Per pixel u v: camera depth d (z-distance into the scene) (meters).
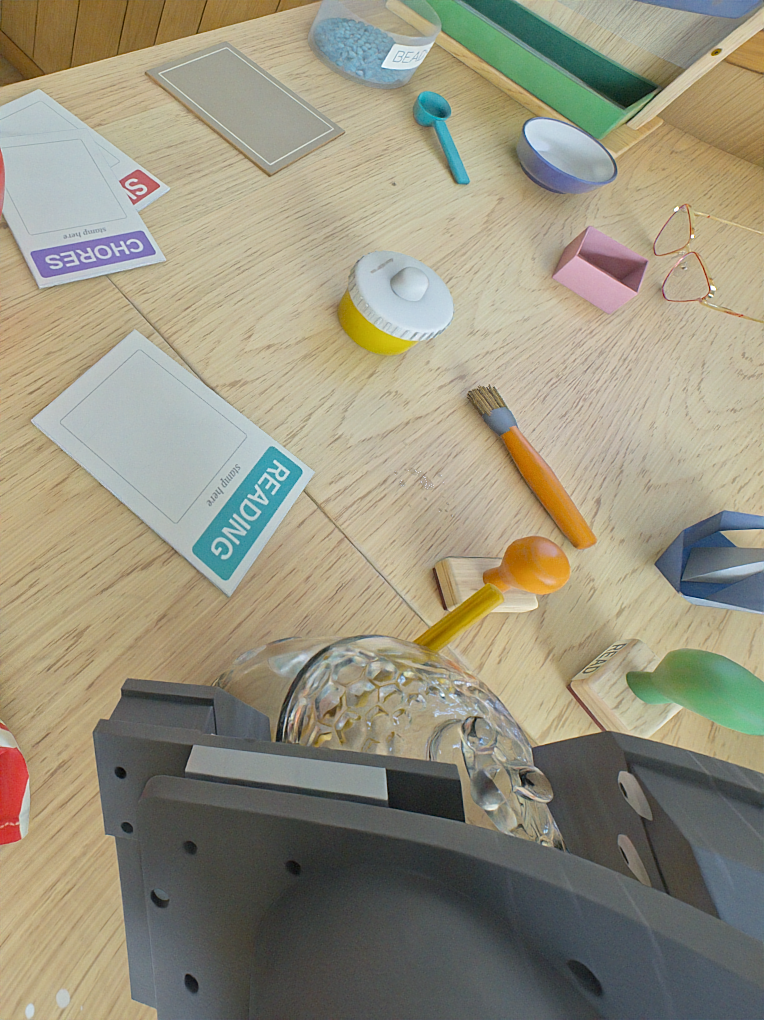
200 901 0.127
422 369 0.482
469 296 0.541
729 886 0.118
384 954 0.103
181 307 0.465
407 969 0.101
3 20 1.774
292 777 0.129
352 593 0.371
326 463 0.416
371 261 0.471
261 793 0.125
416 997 0.098
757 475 0.494
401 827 0.115
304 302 0.495
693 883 0.123
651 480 0.470
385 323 0.445
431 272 0.479
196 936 0.129
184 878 0.128
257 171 0.574
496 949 0.105
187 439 0.400
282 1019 0.105
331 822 0.117
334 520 0.396
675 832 0.122
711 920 0.106
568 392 0.502
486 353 0.506
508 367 0.503
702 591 0.424
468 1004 0.098
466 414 0.466
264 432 0.416
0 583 0.331
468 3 0.833
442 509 0.416
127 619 0.335
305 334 0.476
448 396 0.472
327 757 0.133
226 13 1.213
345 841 0.116
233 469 0.395
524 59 0.732
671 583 0.401
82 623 0.329
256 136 0.596
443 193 0.617
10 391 0.395
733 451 0.504
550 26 0.780
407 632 0.365
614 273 0.599
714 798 0.127
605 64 0.758
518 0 0.799
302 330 0.478
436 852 0.111
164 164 0.551
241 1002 0.127
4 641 0.317
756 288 0.634
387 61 0.672
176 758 0.143
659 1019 0.105
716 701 0.319
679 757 0.131
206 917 0.127
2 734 0.274
